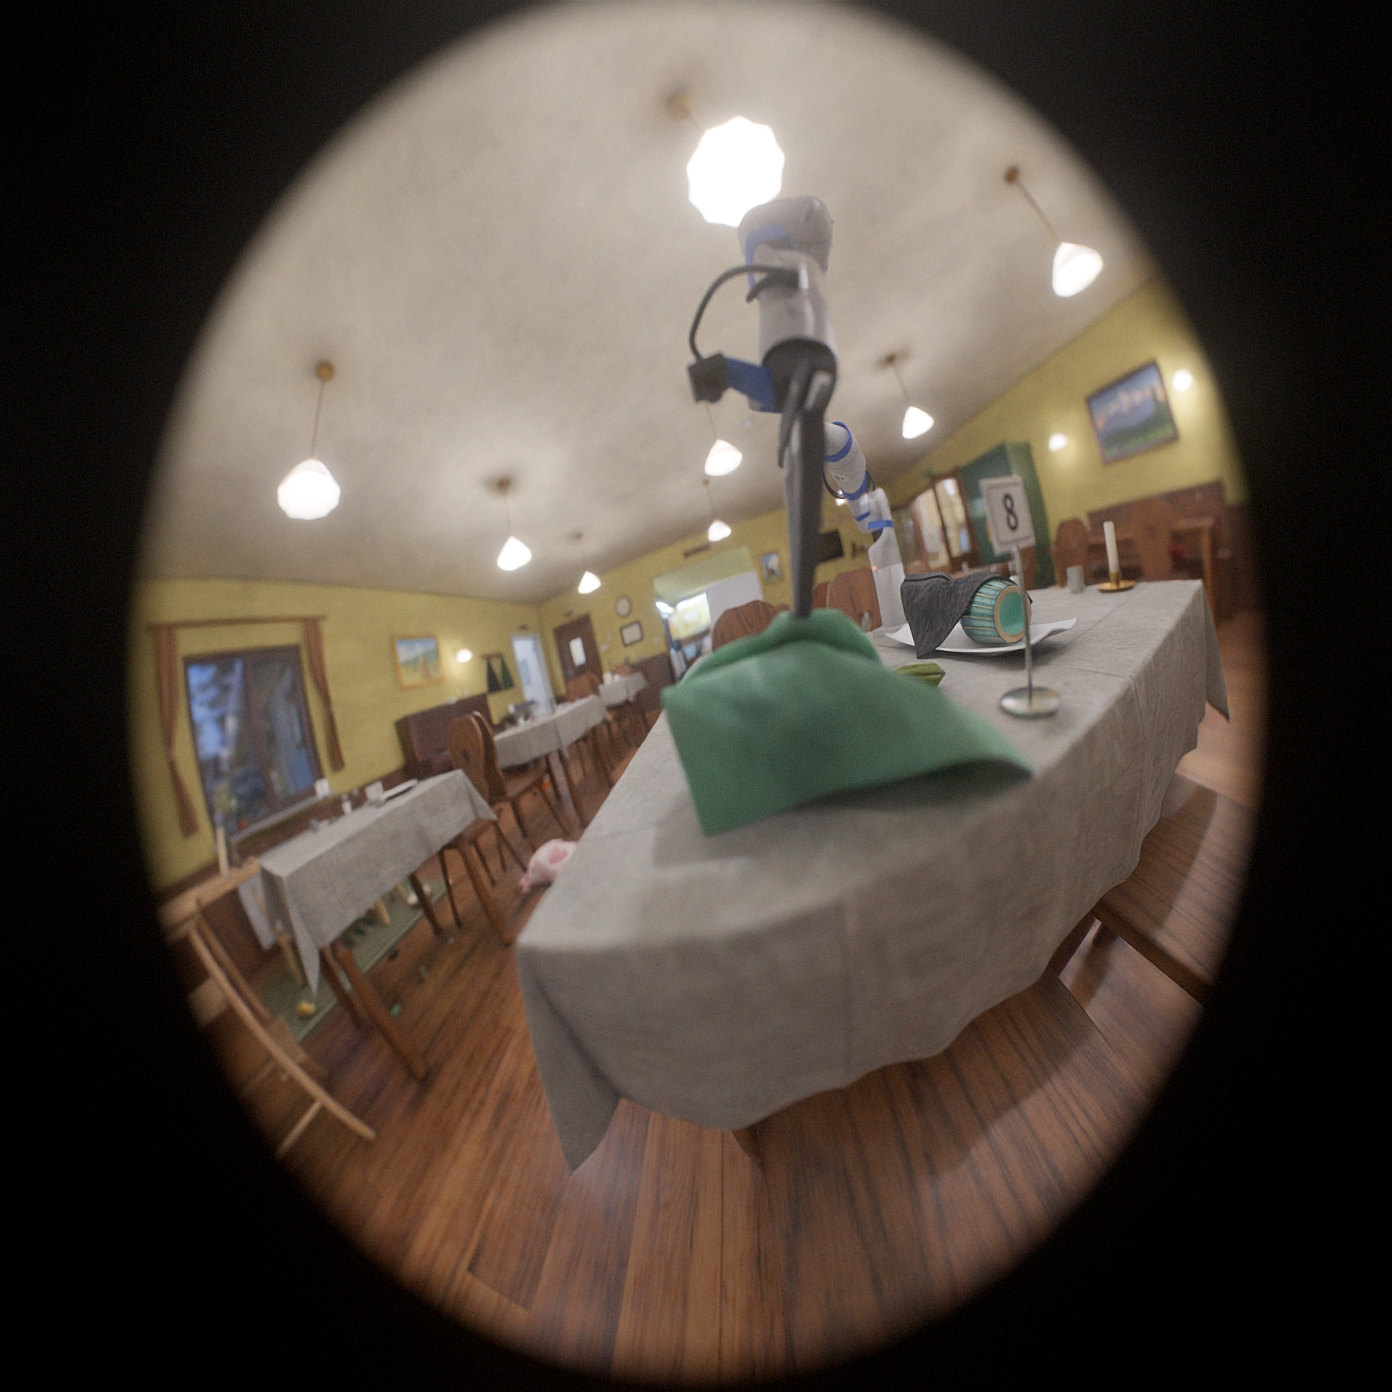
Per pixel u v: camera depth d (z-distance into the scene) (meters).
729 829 0.230
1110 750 0.104
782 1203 0.098
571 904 0.189
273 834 0.815
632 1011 0.144
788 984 0.138
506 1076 0.489
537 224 0.609
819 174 0.562
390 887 0.574
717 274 1.142
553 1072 0.143
